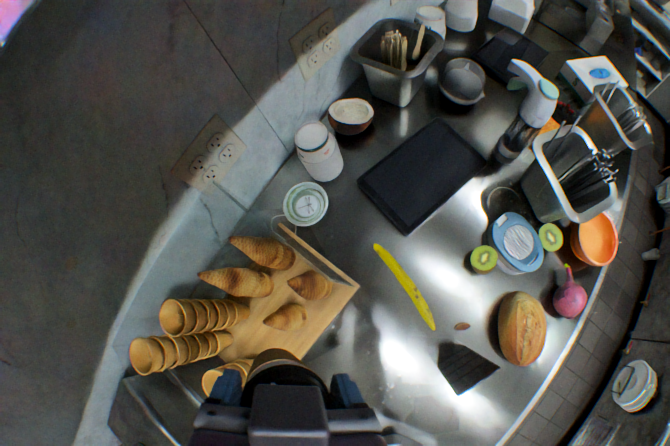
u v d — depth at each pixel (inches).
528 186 19.51
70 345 12.04
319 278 18.02
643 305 42.07
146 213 14.36
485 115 22.83
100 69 7.06
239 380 6.84
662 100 44.55
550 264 19.71
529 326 16.38
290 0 12.74
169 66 10.06
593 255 18.53
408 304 20.81
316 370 20.73
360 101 22.88
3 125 4.04
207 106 13.82
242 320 21.43
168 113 11.85
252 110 17.17
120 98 8.87
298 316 18.70
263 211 23.77
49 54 4.44
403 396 19.50
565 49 23.28
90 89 7.21
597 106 16.72
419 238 21.62
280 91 18.15
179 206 16.66
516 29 24.28
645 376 27.46
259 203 23.97
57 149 7.21
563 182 18.14
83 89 6.90
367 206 22.63
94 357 14.70
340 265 22.04
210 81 12.81
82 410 14.53
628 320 46.02
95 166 9.61
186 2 8.21
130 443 15.66
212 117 14.59
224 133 16.13
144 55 8.51
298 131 19.26
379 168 22.37
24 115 4.84
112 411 16.42
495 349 19.20
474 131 22.67
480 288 20.27
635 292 46.91
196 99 12.84
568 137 16.13
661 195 43.44
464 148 21.77
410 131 23.41
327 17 15.93
